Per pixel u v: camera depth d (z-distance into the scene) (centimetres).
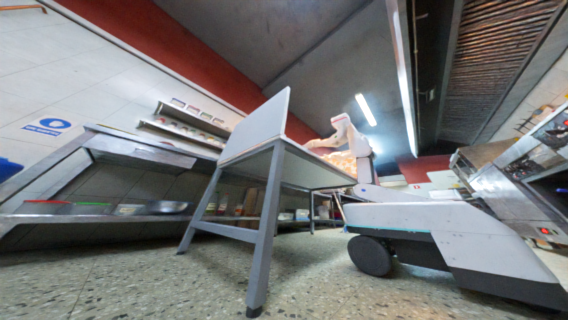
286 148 72.1
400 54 123.7
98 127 77.7
